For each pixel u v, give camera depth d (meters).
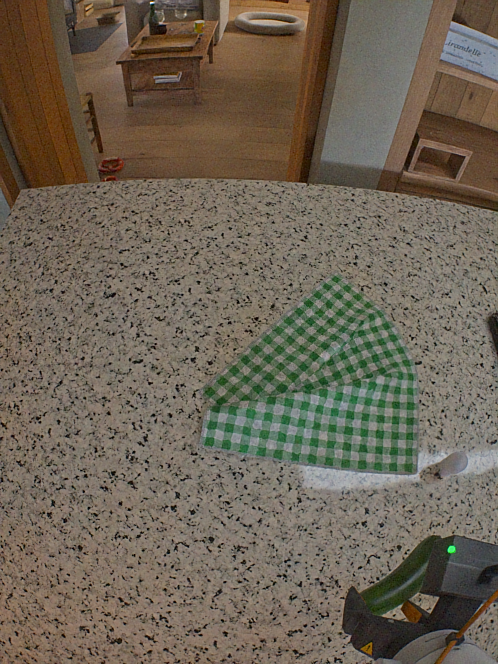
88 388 0.655
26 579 0.490
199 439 0.627
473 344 0.733
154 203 0.862
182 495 0.583
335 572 0.535
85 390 0.652
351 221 0.864
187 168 2.193
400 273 0.803
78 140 1.561
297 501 0.587
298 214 0.863
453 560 0.236
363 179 1.028
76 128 1.511
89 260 0.781
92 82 2.792
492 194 0.990
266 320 0.733
